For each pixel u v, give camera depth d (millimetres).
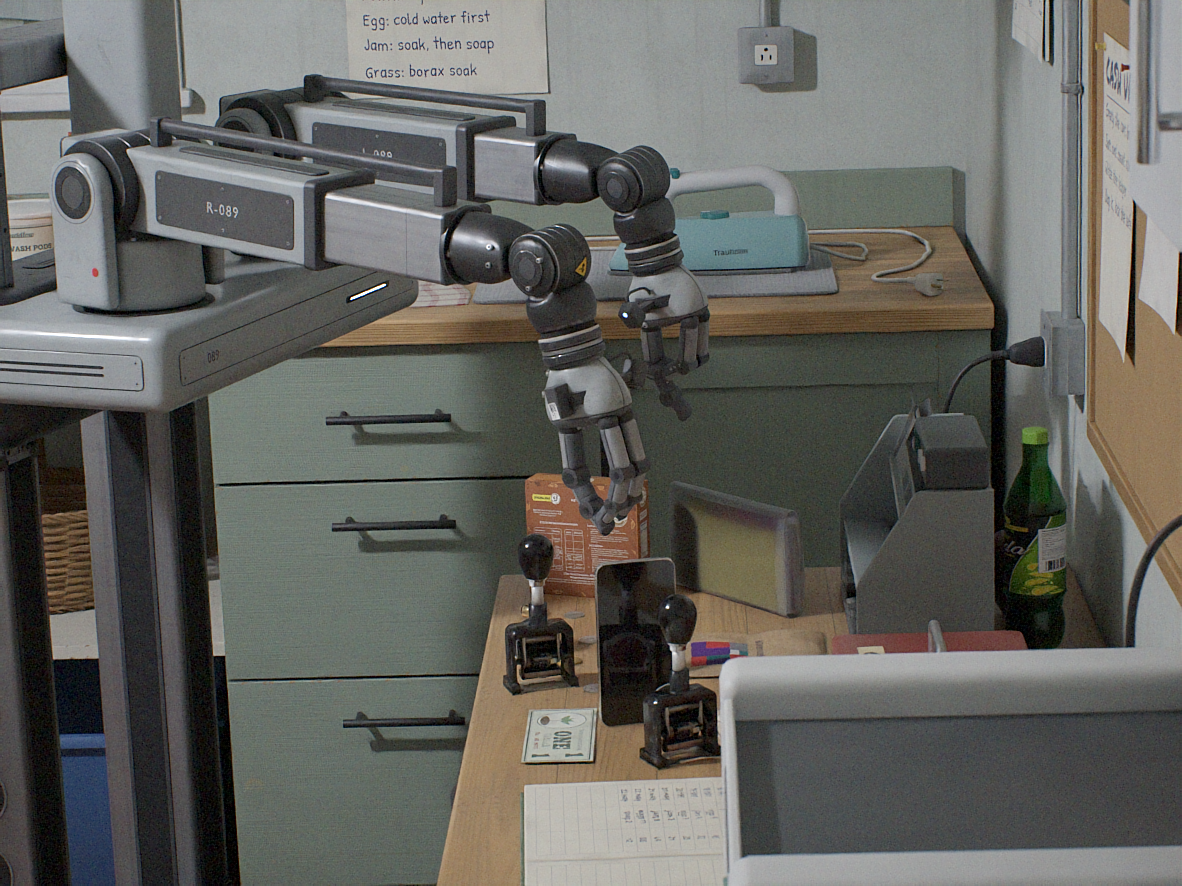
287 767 4214
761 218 4241
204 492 4750
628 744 2840
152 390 3061
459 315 4051
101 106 3310
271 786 4222
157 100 3301
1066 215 3232
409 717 4192
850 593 3245
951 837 1646
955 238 4495
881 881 1523
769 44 4523
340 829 4234
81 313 3147
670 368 3212
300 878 4253
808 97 4577
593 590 3305
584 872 2500
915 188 4583
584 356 2815
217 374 3147
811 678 1846
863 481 3271
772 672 1853
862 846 1638
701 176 4234
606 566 2851
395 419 4046
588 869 2506
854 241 4498
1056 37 3413
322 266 2971
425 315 4058
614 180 3154
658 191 3171
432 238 2870
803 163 4601
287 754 4210
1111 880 1516
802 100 4578
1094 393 3040
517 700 2976
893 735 1811
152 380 3059
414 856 4241
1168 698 1837
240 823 4236
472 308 4095
